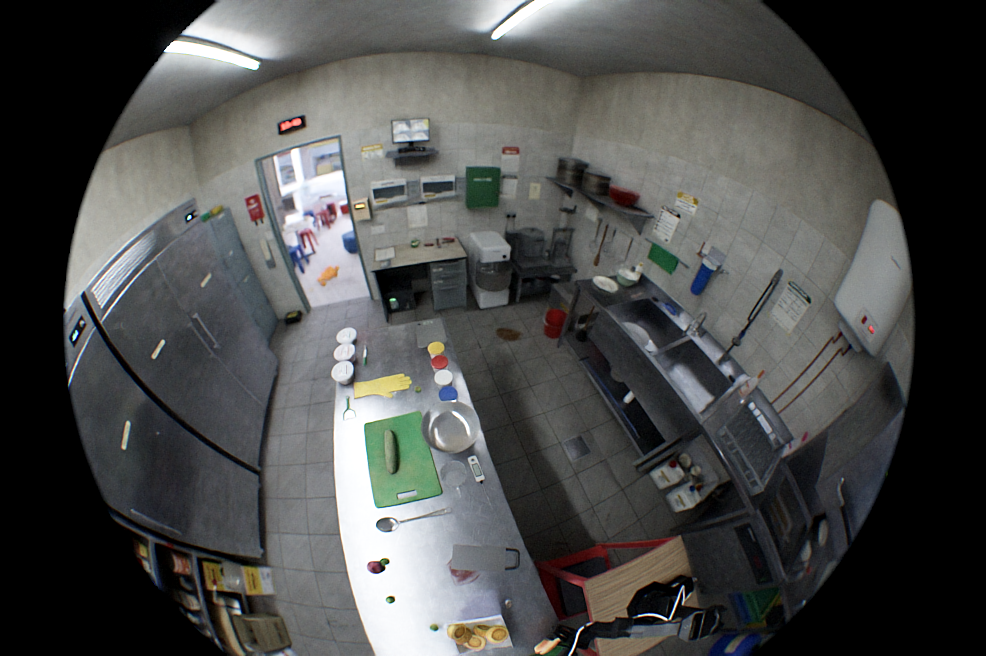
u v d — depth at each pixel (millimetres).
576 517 1366
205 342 967
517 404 2090
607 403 1918
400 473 841
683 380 1654
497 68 1644
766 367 1012
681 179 1397
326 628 510
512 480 1593
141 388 382
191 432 712
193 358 856
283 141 1450
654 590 421
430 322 1505
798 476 546
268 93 1019
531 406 2079
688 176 1327
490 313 2989
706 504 1249
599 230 2514
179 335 745
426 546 646
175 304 720
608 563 985
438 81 1619
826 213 394
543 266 2883
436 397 1141
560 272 2975
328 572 885
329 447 1624
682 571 454
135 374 335
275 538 934
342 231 4993
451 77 1621
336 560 975
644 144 1589
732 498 938
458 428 1013
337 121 1570
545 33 943
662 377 1314
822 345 572
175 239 685
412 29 874
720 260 1290
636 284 2103
